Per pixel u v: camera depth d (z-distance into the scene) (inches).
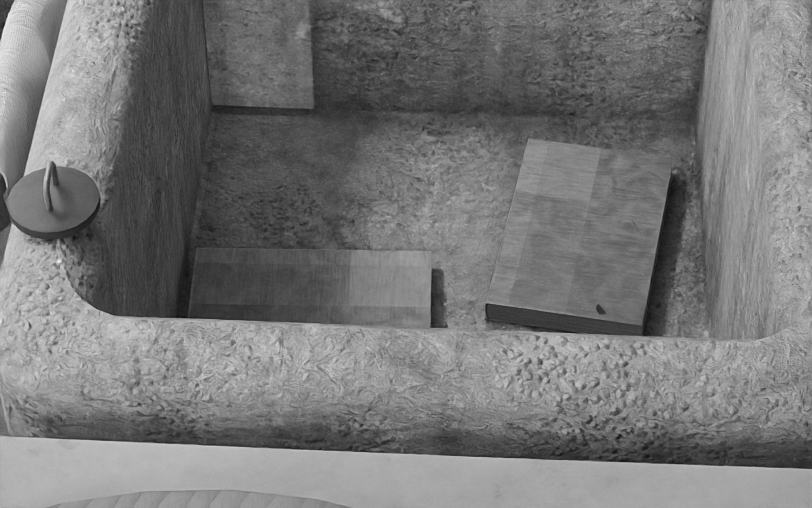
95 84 61.25
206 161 78.55
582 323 72.23
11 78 66.27
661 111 79.55
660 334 72.71
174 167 71.17
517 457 55.36
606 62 77.85
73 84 61.26
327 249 75.49
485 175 78.08
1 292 56.39
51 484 52.23
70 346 54.33
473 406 53.94
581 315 72.02
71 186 57.64
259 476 52.42
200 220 76.50
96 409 54.79
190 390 54.20
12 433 57.41
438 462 52.72
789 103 60.74
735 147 67.00
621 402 53.79
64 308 55.23
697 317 73.24
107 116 60.75
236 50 78.38
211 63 78.93
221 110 80.49
